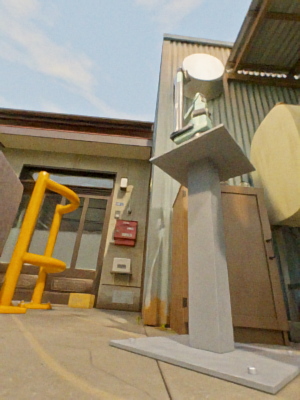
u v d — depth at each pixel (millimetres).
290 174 1189
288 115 1258
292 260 1472
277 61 2207
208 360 499
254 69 2313
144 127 3815
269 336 956
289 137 1228
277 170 1303
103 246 3311
